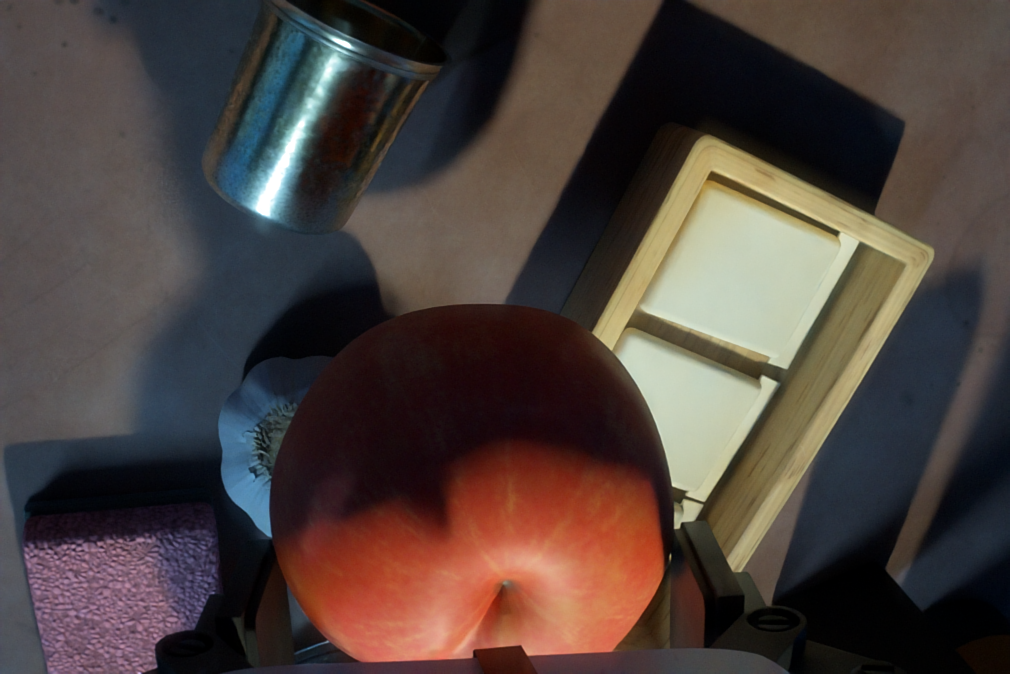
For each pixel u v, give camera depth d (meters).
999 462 0.432
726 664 0.179
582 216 0.336
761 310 0.350
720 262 0.338
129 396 0.321
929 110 0.353
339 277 0.323
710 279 0.340
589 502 0.220
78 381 0.314
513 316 0.238
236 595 0.218
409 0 0.293
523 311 0.242
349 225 0.317
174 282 0.310
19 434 0.316
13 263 0.294
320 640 0.378
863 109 0.346
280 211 0.269
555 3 0.305
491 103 0.313
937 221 0.373
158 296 0.311
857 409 0.398
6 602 0.338
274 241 0.313
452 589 0.217
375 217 0.319
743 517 0.370
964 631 0.444
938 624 0.450
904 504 0.426
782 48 0.330
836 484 0.411
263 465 0.298
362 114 0.260
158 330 0.315
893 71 0.343
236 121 0.264
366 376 0.228
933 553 0.444
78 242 0.297
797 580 0.427
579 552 0.221
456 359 0.223
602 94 0.321
